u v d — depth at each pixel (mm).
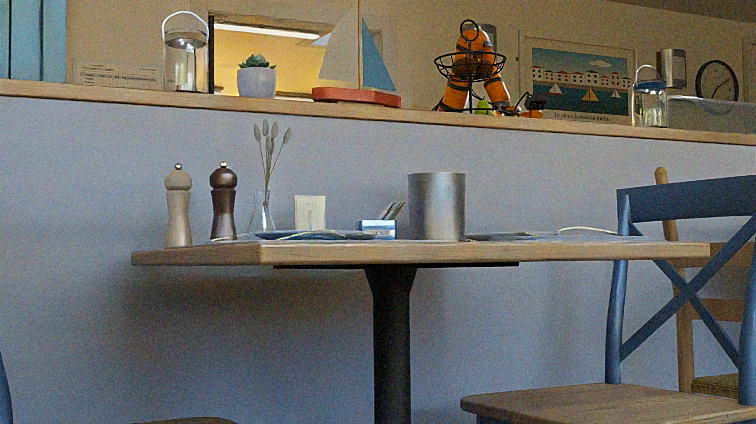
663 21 6225
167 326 1691
